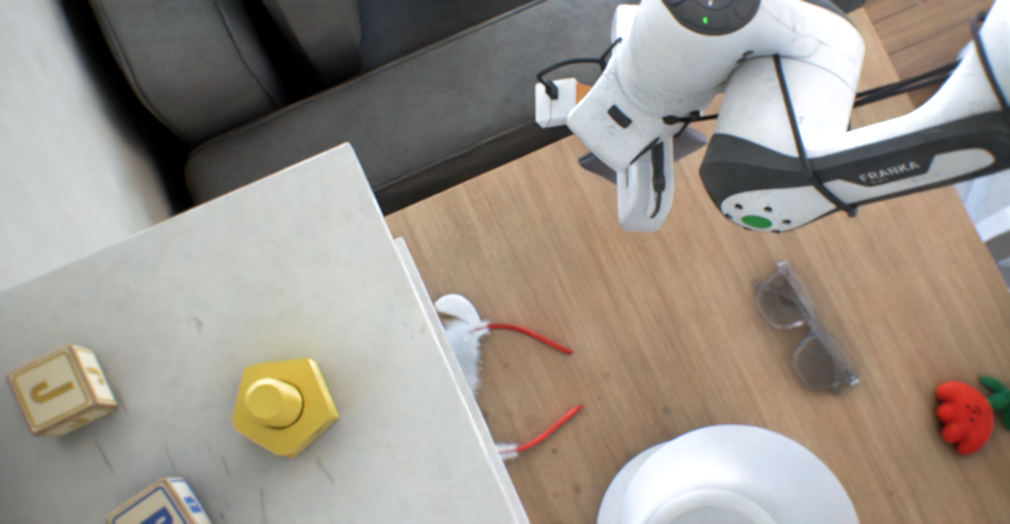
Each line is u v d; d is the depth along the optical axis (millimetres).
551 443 1378
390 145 1591
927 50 2230
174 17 1449
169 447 695
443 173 1617
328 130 1593
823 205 1007
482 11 1785
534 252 1409
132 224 1364
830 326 1397
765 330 1396
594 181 1421
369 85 1605
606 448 1377
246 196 715
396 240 1016
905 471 1374
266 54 1651
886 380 1388
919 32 2235
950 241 1411
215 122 1578
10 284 904
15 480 692
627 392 1386
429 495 691
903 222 1414
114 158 1422
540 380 1388
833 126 1024
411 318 705
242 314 705
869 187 975
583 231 1412
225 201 715
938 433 1380
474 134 1598
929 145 921
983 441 1361
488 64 1606
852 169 962
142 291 707
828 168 970
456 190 1419
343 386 700
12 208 986
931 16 2239
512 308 1400
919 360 1391
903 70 2225
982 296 1402
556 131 1643
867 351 1393
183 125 1550
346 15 1587
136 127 1633
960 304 1400
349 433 696
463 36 1625
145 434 696
